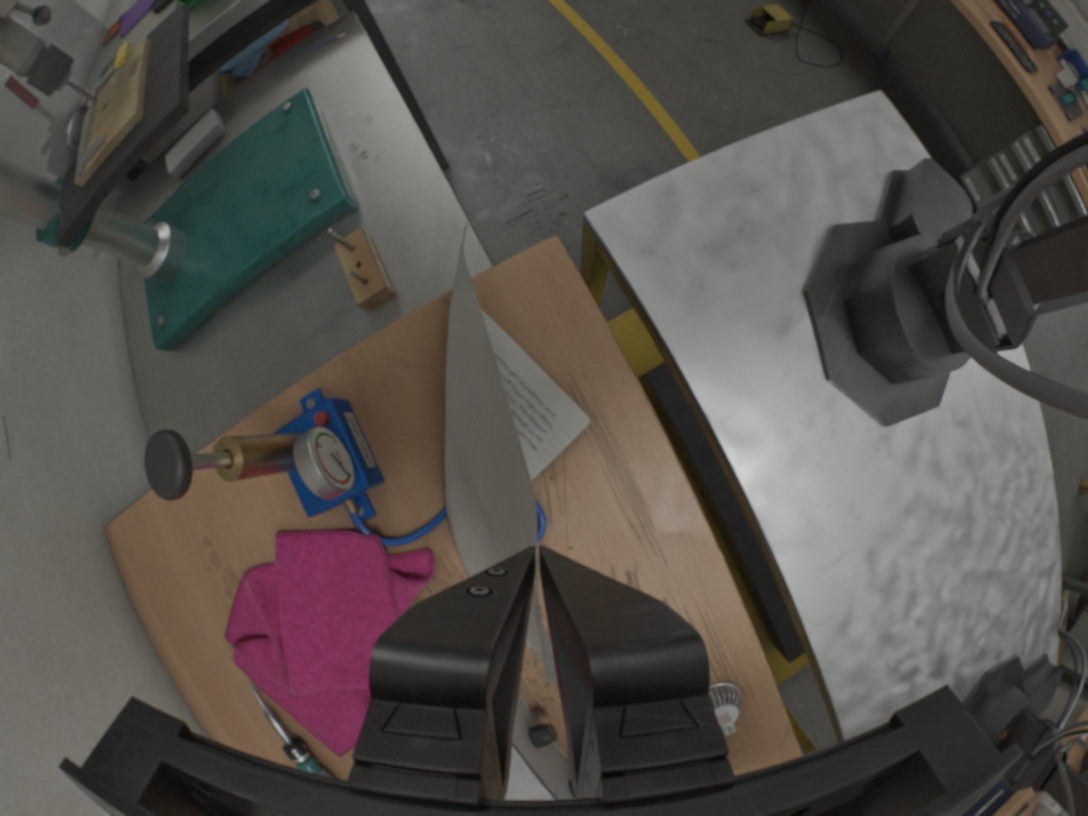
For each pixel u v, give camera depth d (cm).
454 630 7.0
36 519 29.1
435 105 134.5
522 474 17.0
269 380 54.2
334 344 53.6
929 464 34.6
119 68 21.4
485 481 24.3
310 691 34.1
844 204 36.7
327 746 35.9
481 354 23.0
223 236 52.0
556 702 34.8
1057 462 106.2
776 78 125.8
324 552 36.4
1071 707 15.2
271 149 52.2
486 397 22.4
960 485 34.0
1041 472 32.3
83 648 27.7
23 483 28.8
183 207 53.3
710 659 33.9
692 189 37.9
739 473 36.4
